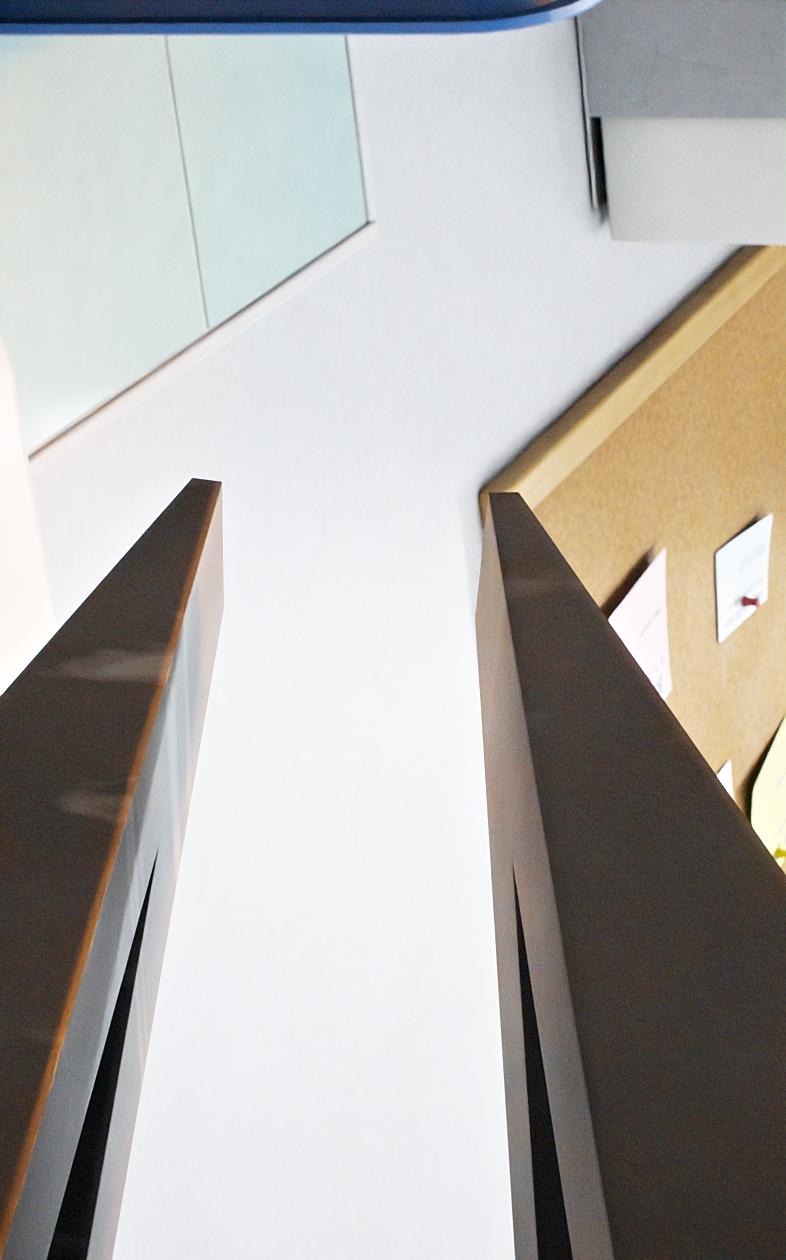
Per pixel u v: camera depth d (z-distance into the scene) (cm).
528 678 13.3
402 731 136.4
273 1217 128.6
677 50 145.9
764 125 146.1
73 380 106.4
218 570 14.6
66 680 13.1
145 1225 118.3
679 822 12.6
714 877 12.4
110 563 111.6
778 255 174.6
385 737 134.8
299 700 126.7
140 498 113.3
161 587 13.7
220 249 115.3
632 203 151.0
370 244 129.3
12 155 101.7
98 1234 13.4
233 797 122.1
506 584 13.8
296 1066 129.4
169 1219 120.1
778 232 148.2
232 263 116.2
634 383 155.1
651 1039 11.7
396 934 137.7
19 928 12.0
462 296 138.4
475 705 143.8
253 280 117.9
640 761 12.9
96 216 106.9
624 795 12.7
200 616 14.1
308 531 126.2
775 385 177.6
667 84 146.9
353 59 124.0
